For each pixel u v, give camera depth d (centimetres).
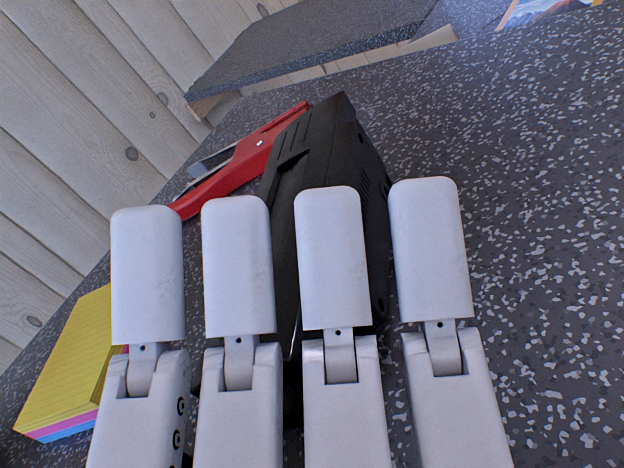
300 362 17.9
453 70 37.4
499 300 21.7
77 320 39.4
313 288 9.7
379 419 8.6
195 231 44.2
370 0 113.5
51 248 136.3
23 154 130.0
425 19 88.5
